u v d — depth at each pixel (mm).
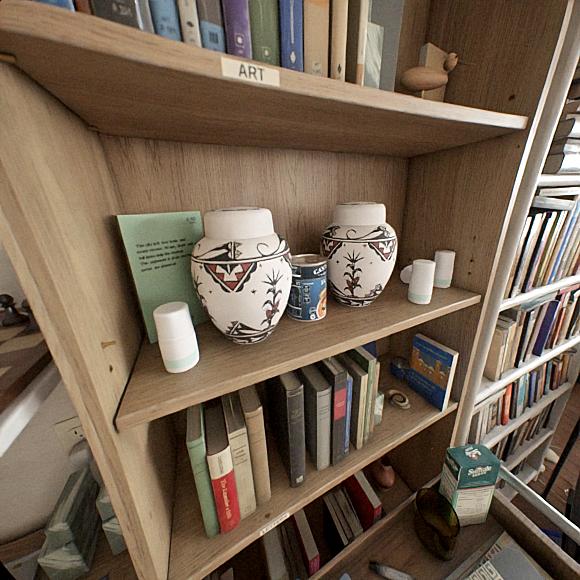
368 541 494
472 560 475
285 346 385
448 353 585
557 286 723
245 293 320
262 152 498
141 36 191
